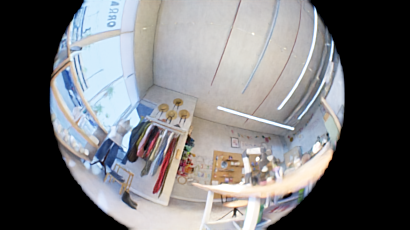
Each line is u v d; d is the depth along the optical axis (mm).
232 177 2225
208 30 2134
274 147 3593
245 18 1659
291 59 1852
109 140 1192
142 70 2405
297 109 2596
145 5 1143
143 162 1404
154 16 1823
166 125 2110
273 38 1733
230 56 2487
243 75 2760
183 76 3205
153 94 3185
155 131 1748
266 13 1306
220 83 3115
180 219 371
